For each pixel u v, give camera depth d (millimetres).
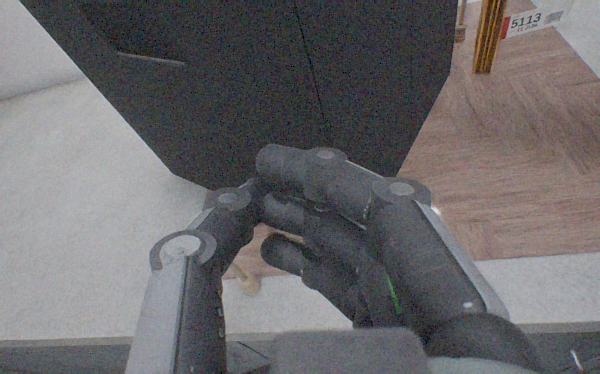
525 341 54
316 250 144
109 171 584
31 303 450
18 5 714
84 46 324
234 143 315
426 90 417
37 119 785
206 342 79
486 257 329
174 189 512
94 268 458
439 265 70
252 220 140
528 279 309
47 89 877
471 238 344
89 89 809
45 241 518
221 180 425
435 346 59
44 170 642
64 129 720
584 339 403
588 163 360
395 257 79
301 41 174
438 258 71
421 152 428
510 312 297
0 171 684
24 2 318
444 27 401
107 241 482
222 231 118
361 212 103
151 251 104
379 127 313
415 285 69
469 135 424
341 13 199
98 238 491
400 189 98
